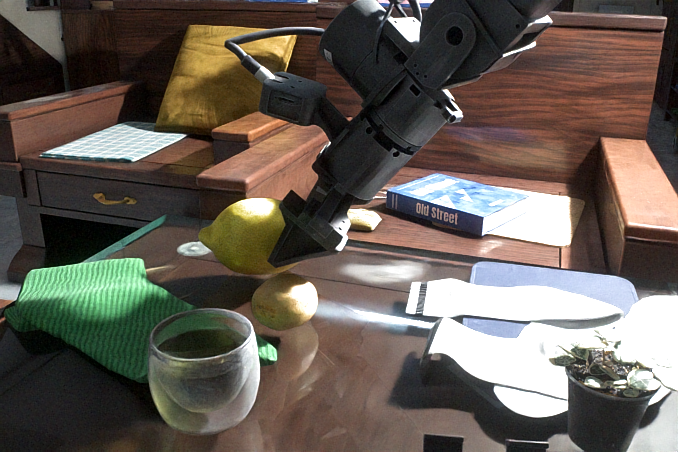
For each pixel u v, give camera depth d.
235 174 1.091
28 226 1.804
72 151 1.672
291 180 1.262
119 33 2.118
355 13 0.480
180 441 0.390
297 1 1.895
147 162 1.611
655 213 0.930
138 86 2.122
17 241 2.110
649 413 0.421
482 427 0.407
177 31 2.047
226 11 1.971
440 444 0.316
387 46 0.474
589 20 1.350
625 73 1.365
